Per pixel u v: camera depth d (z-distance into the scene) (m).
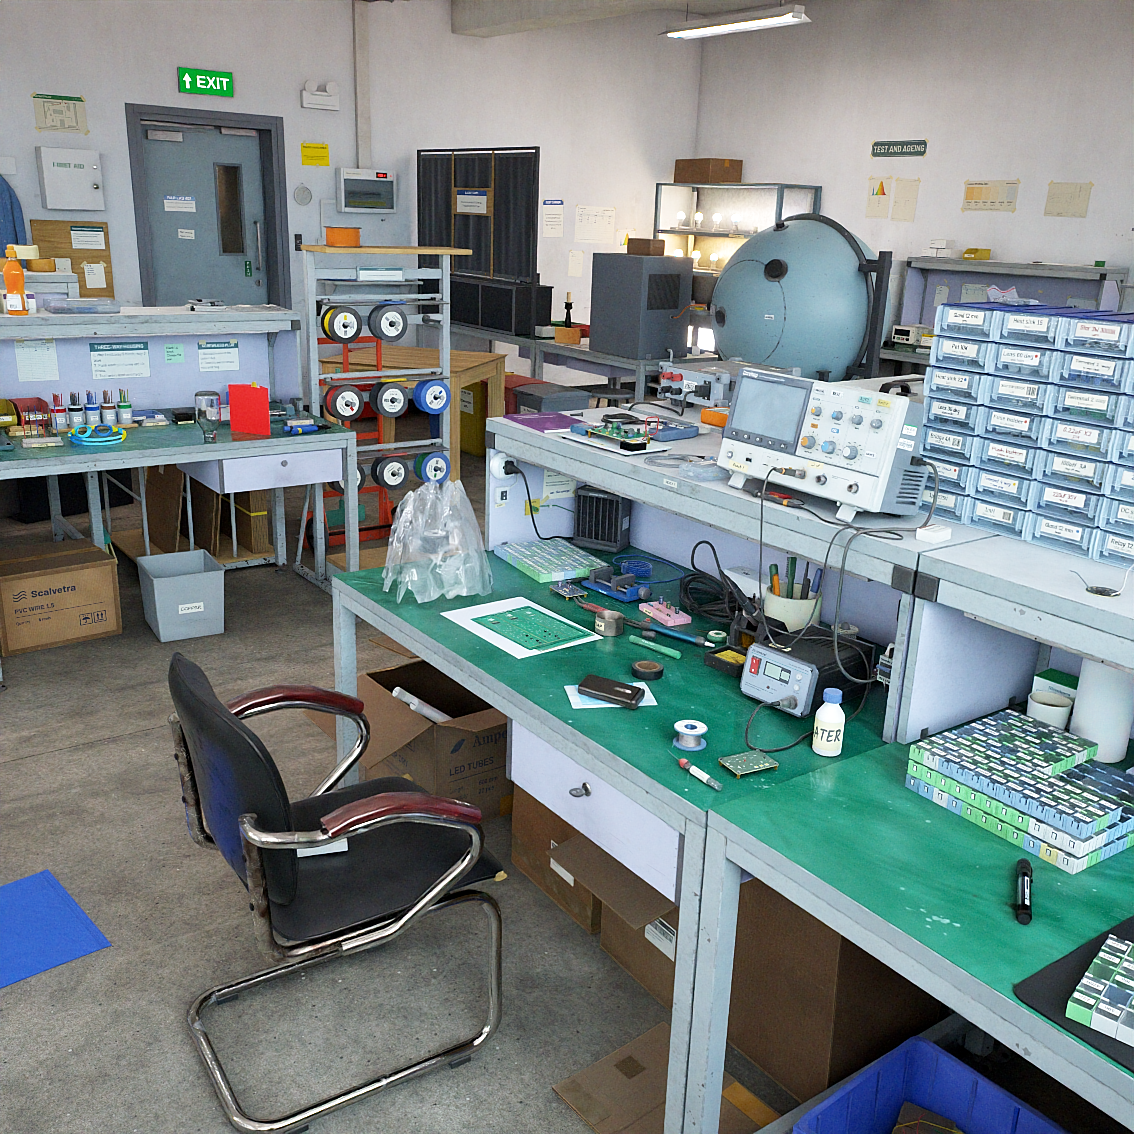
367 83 8.223
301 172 8.159
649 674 2.099
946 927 1.393
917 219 8.411
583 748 1.885
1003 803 1.610
